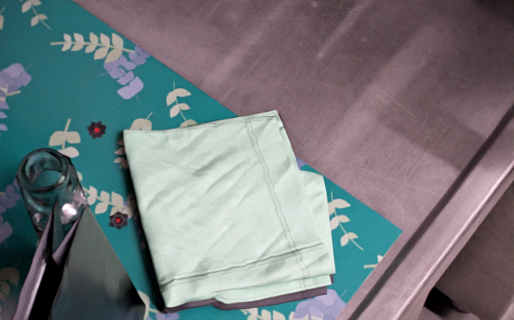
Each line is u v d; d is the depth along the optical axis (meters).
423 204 0.951
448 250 0.926
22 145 0.968
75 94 0.984
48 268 0.783
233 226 0.924
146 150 0.947
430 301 1.803
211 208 0.930
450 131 0.974
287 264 0.906
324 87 0.989
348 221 0.943
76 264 0.740
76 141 0.969
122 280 0.839
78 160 0.963
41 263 0.746
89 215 0.746
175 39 1.005
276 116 0.970
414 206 0.951
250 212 0.928
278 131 0.961
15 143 0.968
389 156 0.966
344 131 0.974
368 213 0.946
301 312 0.917
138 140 0.949
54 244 0.732
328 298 0.921
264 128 0.963
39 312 0.809
